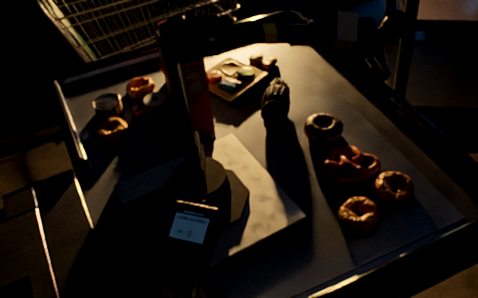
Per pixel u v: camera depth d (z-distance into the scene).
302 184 1.150
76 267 1.018
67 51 2.580
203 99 1.203
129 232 1.019
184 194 1.030
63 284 0.987
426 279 1.001
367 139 1.245
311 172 1.177
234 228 1.051
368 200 1.055
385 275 0.907
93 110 1.463
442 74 2.522
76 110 1.473
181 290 0.732
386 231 1.021
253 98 1.427
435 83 2.468
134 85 1.505
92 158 1.296
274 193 1.116
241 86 1.459
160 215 1.029
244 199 1.100
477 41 2.725
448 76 2.504
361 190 1.116
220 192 1.045
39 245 1.072
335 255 0.990
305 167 1.192
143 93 1.475
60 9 2.388
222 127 1.340
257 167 1.186
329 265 0.973
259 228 1.044
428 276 1.002
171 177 1.176
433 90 2.425
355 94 1.416
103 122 1.372
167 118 1.359
